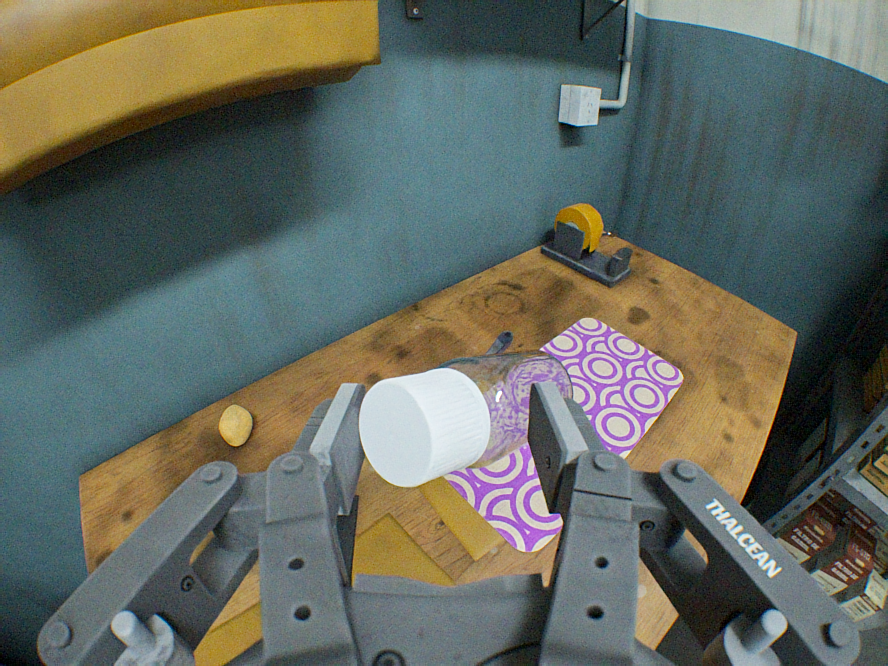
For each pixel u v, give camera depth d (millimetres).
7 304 243
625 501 65
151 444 433
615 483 70
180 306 405
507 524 363
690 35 615
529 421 120
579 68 628
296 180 429
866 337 553
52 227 255
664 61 706
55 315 293
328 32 235
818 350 680
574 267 749
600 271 717
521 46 520
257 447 441
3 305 240
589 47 612
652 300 670
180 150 319
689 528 60
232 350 486
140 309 369
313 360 564
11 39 87
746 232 751
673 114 766
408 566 333
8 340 256
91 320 329
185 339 429
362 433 108
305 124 397
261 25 202
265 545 51
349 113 424
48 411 320
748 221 735
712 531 54
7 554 301
